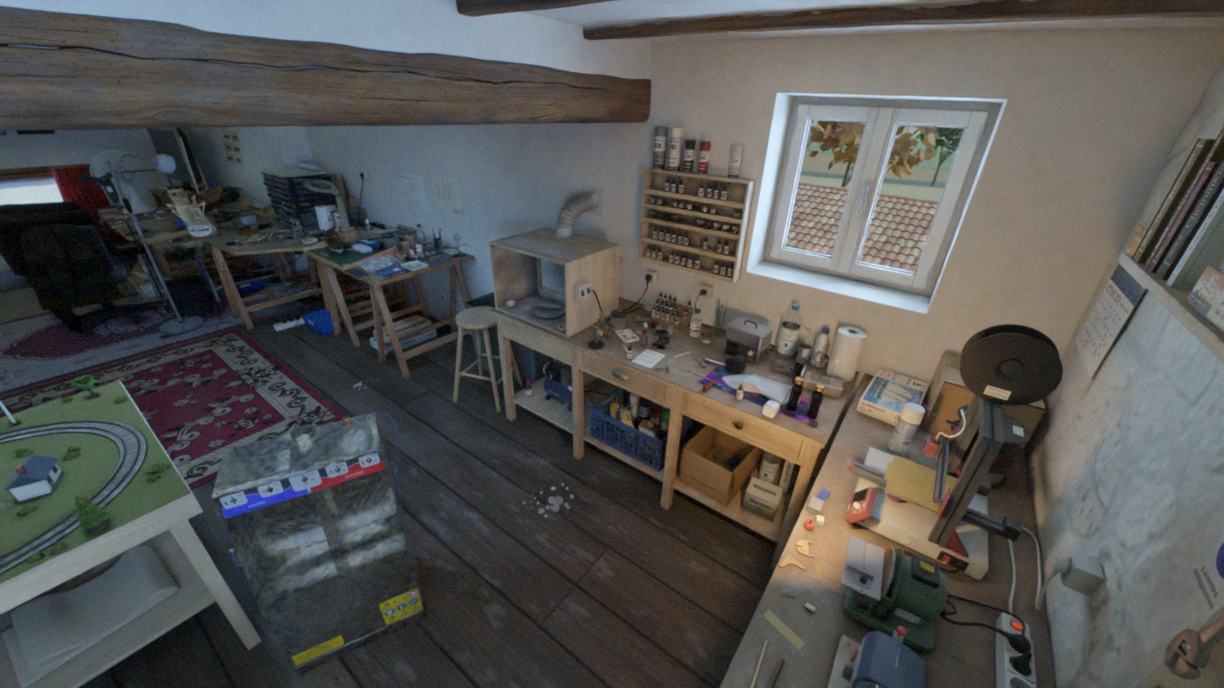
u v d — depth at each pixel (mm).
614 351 2193
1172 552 769
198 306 4079
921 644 992
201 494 2304
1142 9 949
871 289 2099
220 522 2159
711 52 1982
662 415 2518
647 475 2555
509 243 2376
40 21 751
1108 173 1409
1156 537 825
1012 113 1491
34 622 1370
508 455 2658
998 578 1171
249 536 1472
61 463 1427
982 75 1501
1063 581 977
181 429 2730
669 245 2385
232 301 4029
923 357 1925
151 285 4347
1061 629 1015
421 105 1326
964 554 1154
